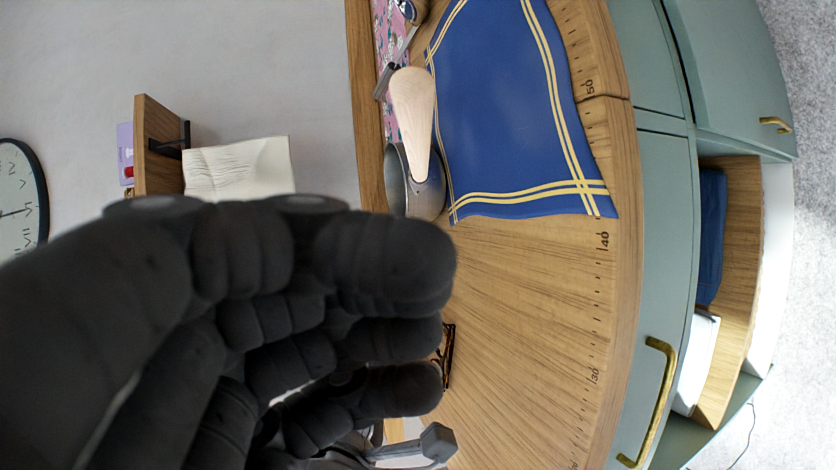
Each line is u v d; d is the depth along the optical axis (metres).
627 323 0.189
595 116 0.177
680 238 0.254
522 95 0.244
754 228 0.359
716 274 0.420
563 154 0.213
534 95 0.230
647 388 0.268
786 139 0.334
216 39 0.647
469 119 0.334
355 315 0.091
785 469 0.314
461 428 0.469
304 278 0.062
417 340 0.097
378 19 0.629
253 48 0.674
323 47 0.715
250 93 0.688
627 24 0.218
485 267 0.353
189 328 0.059
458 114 0.358
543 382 0.262
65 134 0.564
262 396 0.088
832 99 0.247
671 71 0.237
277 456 0.084
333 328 0.099
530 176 0.256
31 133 0.524
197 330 0.061
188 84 0.646
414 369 0.108
